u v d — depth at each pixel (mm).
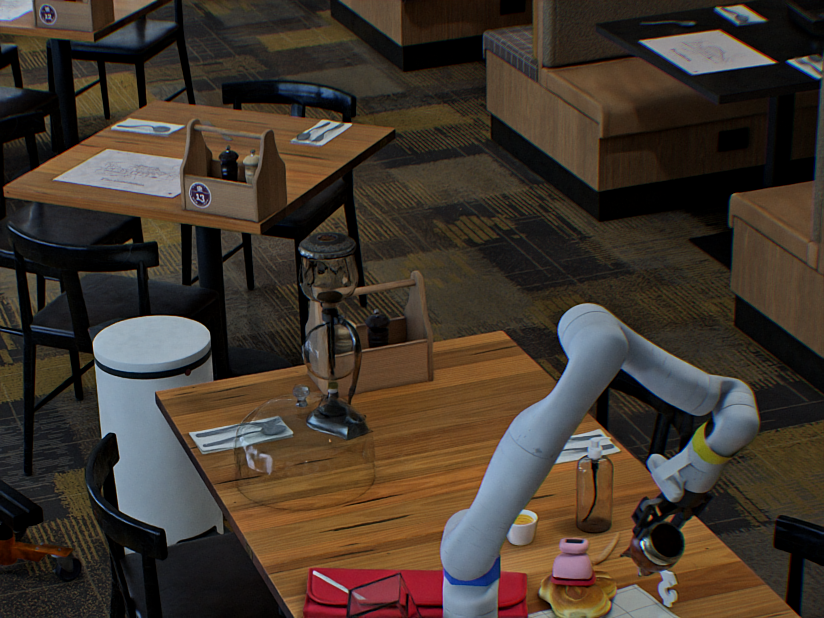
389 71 9384
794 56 6750
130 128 6511
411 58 9337
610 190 7562
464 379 4771
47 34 7598
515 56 8041
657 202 7635
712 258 7238
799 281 6250
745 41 6928
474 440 4499
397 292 7147
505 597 3859
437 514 4221
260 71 9507
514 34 8229
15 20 7728
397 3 9238
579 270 7218
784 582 5328
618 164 7513
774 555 5449
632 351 3349
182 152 6292
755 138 7618
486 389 4717
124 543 4315
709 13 7242
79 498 5970
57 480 6076
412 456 4451
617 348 3250
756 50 6833
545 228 7584
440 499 4275
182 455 5447
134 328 5492
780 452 5949
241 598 4517
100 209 5975
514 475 3379
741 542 5518
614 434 6112
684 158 7574
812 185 6569
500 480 3394
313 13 10307
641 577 3955
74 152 6355
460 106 8881
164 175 6115
